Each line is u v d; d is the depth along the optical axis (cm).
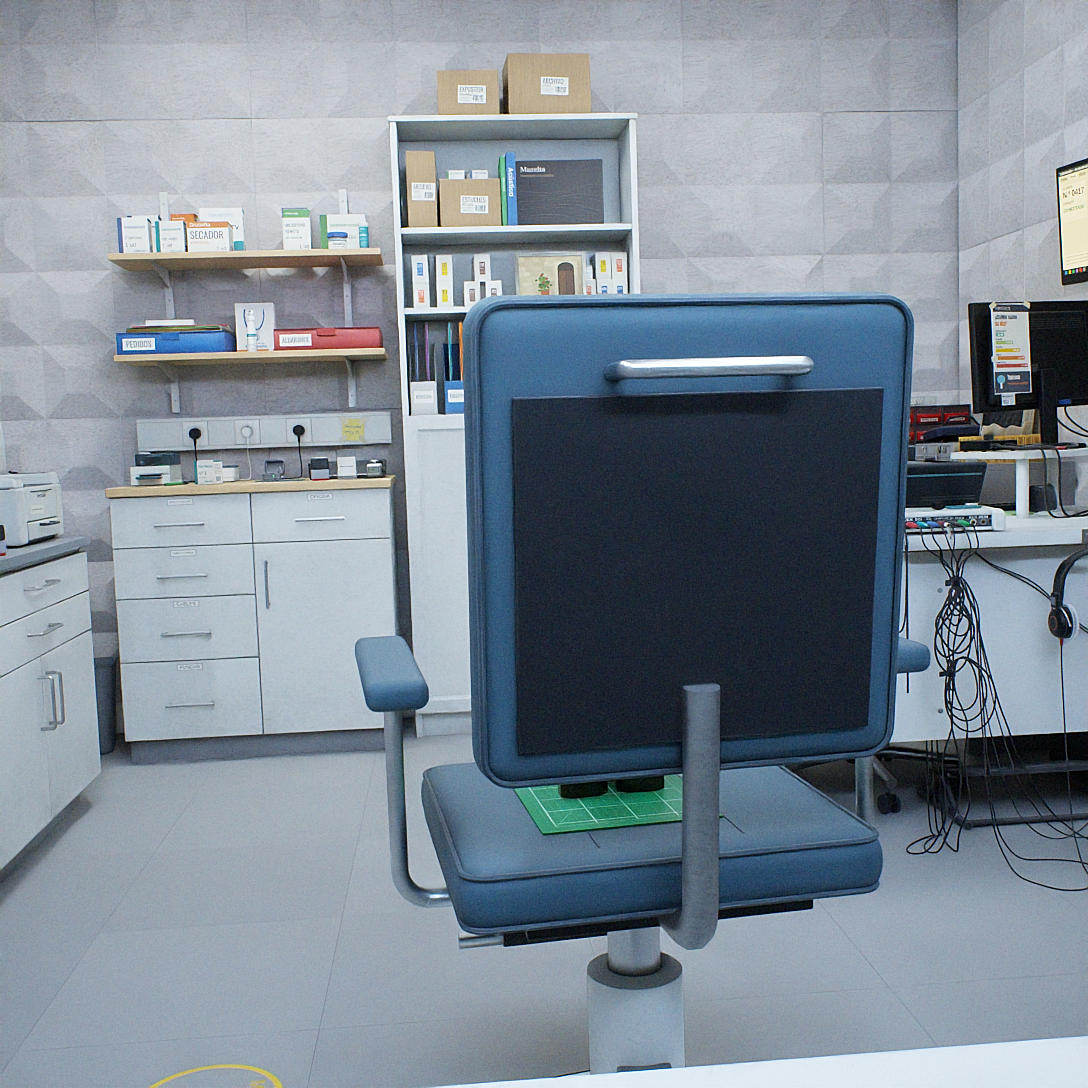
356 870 287.3
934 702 293.4
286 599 387.8
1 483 306.3
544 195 415.1
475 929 132.8
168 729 388.0
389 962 235.8
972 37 423.8
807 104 436.5
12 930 258.1
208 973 233.6
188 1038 208.1
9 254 415.7
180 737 388.6
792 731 129.7
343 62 419.4
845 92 435.8
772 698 128.5
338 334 399.3
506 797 158.4
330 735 398.5
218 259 397.5
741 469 122.7
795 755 132.1
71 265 419.4
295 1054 201.4
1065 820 305.9
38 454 423.3
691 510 122.5
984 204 422.7
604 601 122.7
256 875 286.2
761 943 238.7
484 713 124.0
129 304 420.4
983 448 327.5
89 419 424.8
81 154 414.6
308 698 391.1
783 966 228.2
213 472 387.9
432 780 170.4
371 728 399.5
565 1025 208.2
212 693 388.3
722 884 136.8
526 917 132.9
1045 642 294.6
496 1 421.6
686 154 435.0
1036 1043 22.2
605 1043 156.3
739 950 235.9
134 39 415.3
